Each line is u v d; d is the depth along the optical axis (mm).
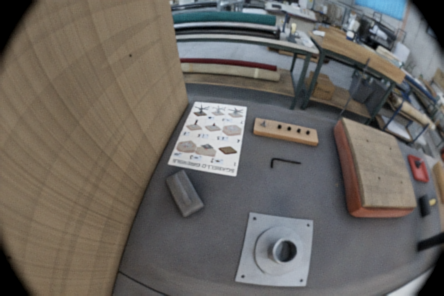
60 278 116
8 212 56
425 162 414
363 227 326
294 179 436
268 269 293
